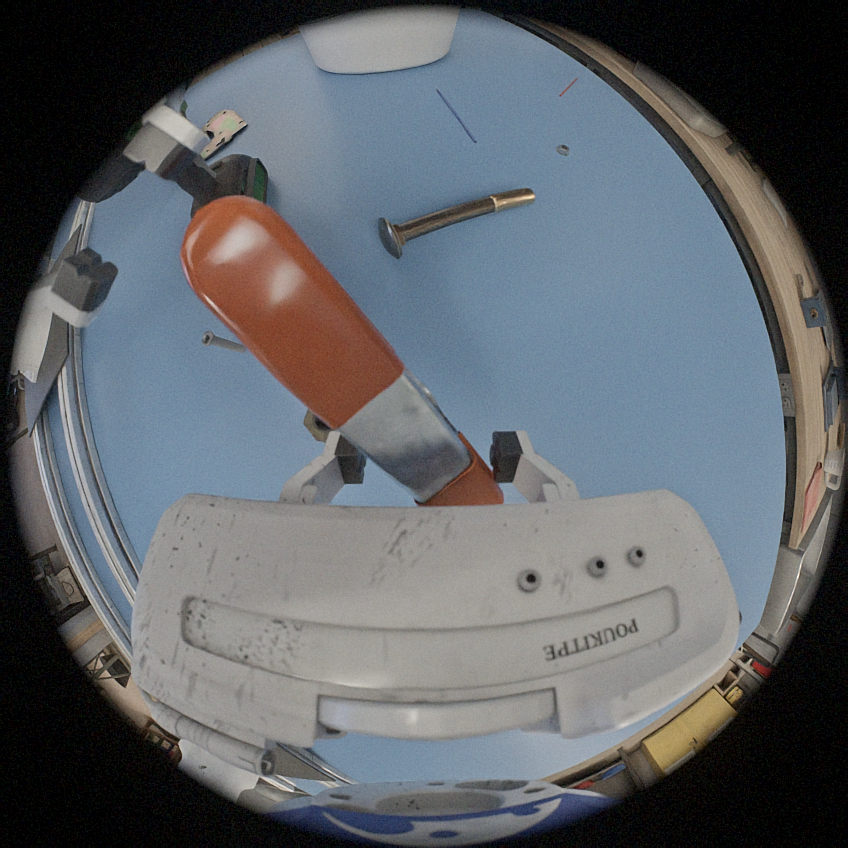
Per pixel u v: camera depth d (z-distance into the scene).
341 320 0.074
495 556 0.077
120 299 0.238
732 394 0.271
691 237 0.255
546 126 0.240
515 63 0.225
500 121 0.239
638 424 0.268
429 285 0.254
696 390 0.268
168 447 0.255
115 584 0.265
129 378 0.248
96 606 0.226
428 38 0.157
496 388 0.262
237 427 0.257
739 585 0.299
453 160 0.244
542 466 0.115
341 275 0.251
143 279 0.239
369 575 0.073
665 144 0.241
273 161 0.236
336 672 0.054
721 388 0.270
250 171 0.199
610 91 0.230
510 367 0.261
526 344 0.260
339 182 0.242
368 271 0.251
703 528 0.073
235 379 0.254
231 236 0.052
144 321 0.244
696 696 1.472
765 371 0.272
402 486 0.111
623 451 0.269
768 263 0.268
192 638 0.052
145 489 0.257
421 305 0.255
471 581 0.072
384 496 0.265
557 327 0.259
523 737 0.301
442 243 0.251
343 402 0.087
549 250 0.254
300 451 0.260
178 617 0.054
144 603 0.053
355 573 0.073
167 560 0.066
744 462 0.279
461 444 0.113
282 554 0.075
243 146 0.230
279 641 0.058
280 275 0.064
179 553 0.070
